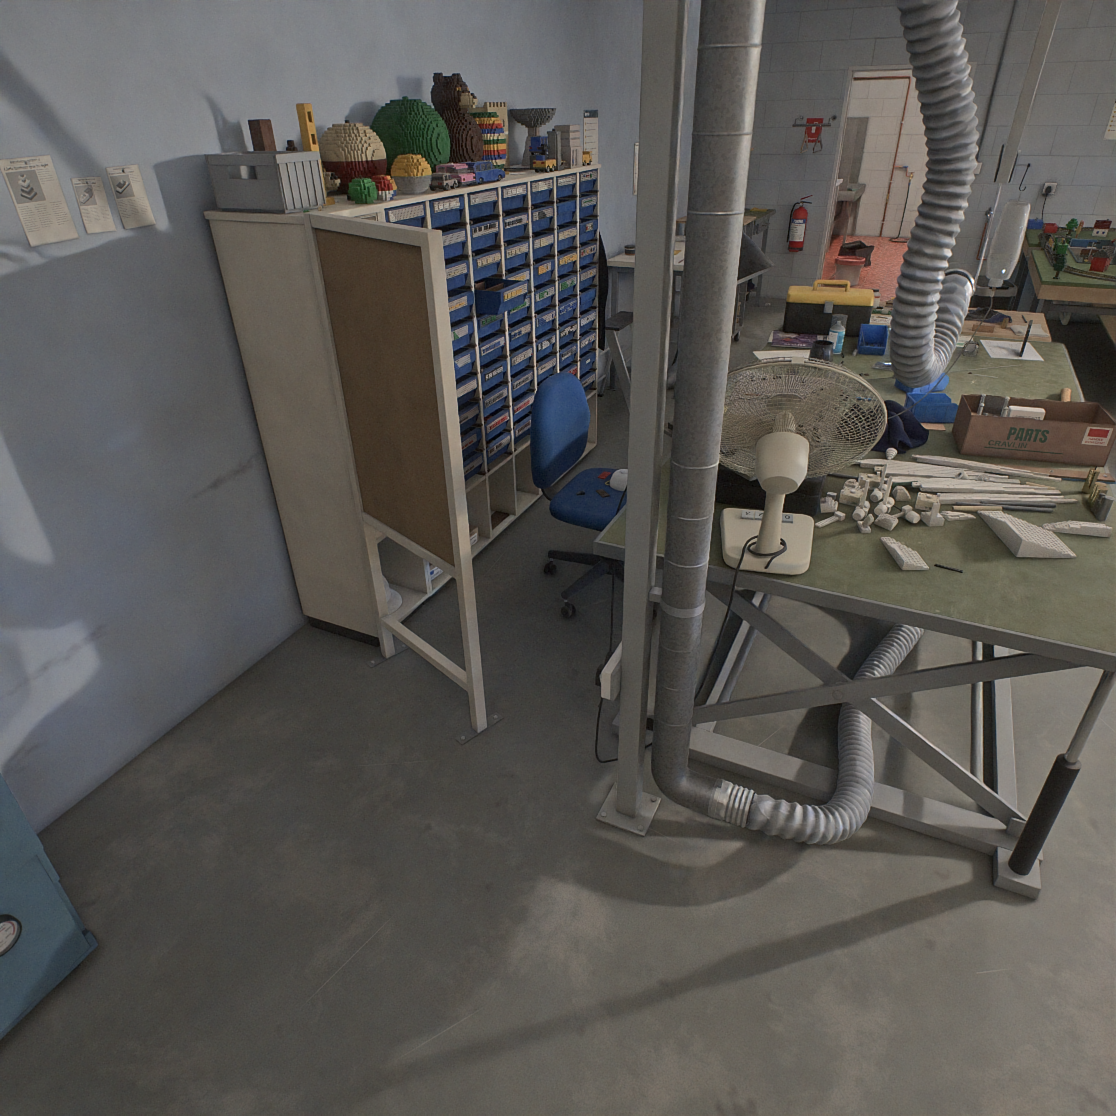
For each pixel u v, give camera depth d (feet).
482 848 6.930
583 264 12.543
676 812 7.242
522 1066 5.351
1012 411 8.086
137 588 7.582
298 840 7.042
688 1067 5.326
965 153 4.991
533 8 11.821
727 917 6.300
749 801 6.457
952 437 8.372
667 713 6.224
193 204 7.243
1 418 6.103
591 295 12.930
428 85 9.960
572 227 11.712
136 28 6.414
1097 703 5.463
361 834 7.088
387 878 6.678
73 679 7.160
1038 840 6.187
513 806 7.339
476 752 7.962
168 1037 5.562
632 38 15.309
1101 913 6.271
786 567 5.929
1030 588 5.780
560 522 12.320
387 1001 5.757
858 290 12.020
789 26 22.176
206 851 6.956
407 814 7.279
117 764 7.810
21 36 5.666
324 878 6.689
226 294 7.798
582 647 9.471
